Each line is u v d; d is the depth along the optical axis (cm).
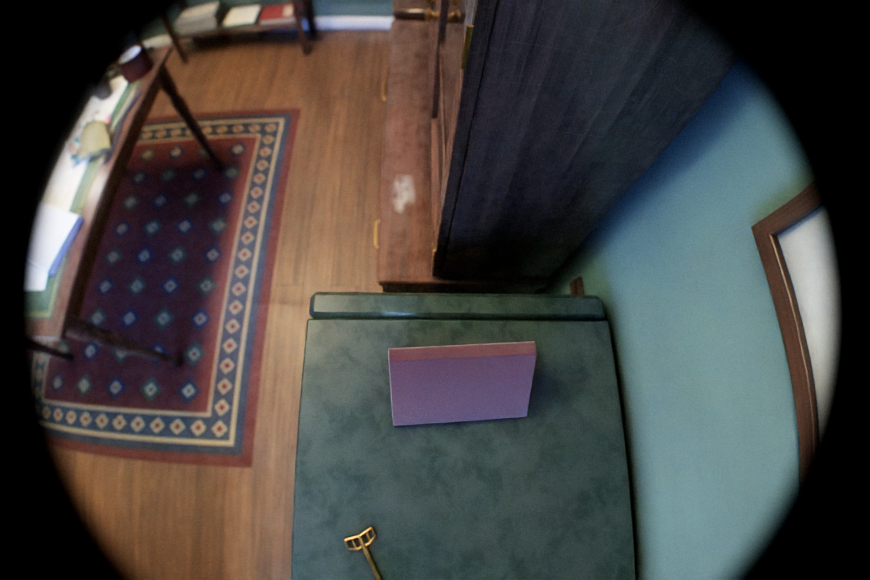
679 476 49.0
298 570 50.2
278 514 145.5
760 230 34.5
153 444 149.3
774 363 34.7
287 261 181.2
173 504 142.7
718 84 37.0
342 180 198.2
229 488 147.1
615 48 34.5
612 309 69.4
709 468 43.3
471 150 50.5
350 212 192.2
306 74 223.2
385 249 96.1
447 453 57.0
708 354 44.9
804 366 29.1
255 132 205.2
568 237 74.7
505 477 56.4
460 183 58.1
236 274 176.8
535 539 53.7
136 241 178.8
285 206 190.9
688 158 47.6
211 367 162.0
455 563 52.0
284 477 150.4
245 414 156.9
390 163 104.9
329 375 59.5
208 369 161.6
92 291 168.6
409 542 52.6
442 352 51.8
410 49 121.6
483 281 95.1
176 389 157.6
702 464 44.7
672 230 52.0
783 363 33.5
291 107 213.2
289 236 185.6
